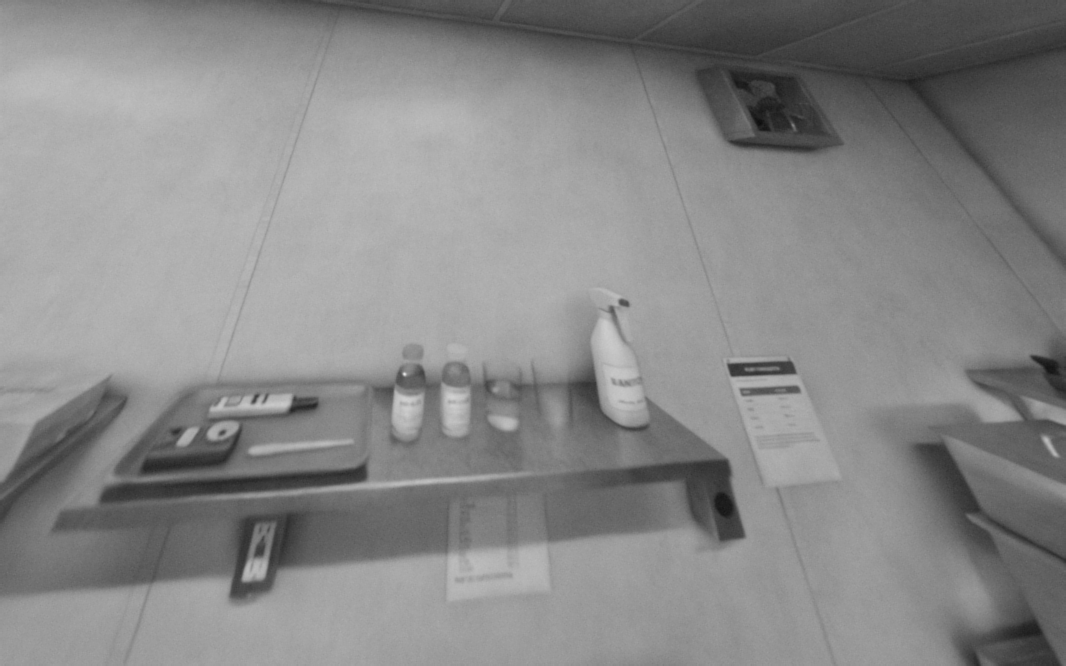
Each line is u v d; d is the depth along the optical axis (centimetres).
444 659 46.3
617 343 59.2
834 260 90.3
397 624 47.2
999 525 55.9
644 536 56.1
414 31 107.4
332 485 39.7
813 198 100.2
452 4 105.4
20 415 41.5
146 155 73.8
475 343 66.2
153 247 65.2
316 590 47.5
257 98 85.6
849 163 110.5
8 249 61.2
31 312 57.4
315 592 47.4
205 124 79.7
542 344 68.1
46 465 40.9
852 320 82.3
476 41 109.9
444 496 40.5
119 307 59.7
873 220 99.8
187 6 96.9
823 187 103.1
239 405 50.6
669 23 109.7
